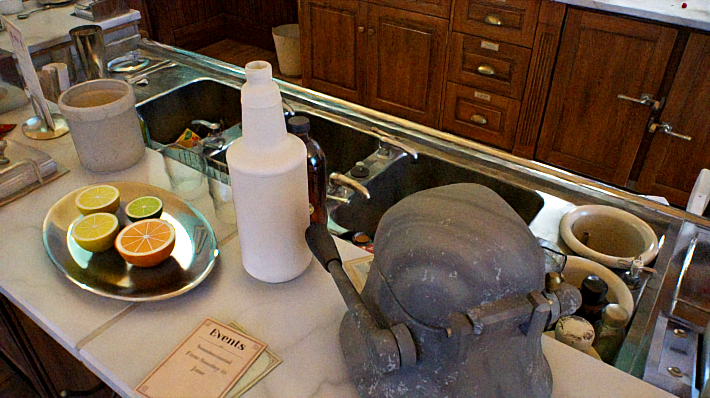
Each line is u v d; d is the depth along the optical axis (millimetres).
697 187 1776
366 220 1403
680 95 2201
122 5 2030
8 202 793
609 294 1042
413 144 1490
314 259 699
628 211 1229
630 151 2434
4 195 799
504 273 432
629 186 2542
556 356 577
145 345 587
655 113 2318
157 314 623
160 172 863
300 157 580
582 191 1278
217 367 561
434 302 429
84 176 853
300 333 602
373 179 1362
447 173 1442
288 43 3646
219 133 1476
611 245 1245
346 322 583
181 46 4116
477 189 485
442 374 463
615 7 2176
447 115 2930
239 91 1787
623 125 2405
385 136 1412
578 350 588
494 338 461
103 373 562
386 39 2928
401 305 466
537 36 2439
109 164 847
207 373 555
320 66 3300
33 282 663
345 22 3032
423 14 2727
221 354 574
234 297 645
